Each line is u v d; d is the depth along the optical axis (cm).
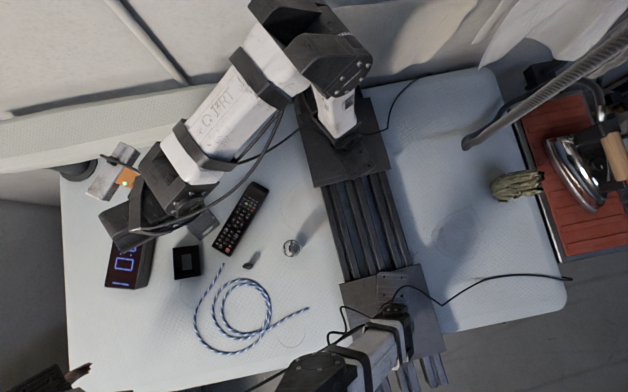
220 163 33.5
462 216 72.8
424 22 52.0
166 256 72.5
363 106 73.1
